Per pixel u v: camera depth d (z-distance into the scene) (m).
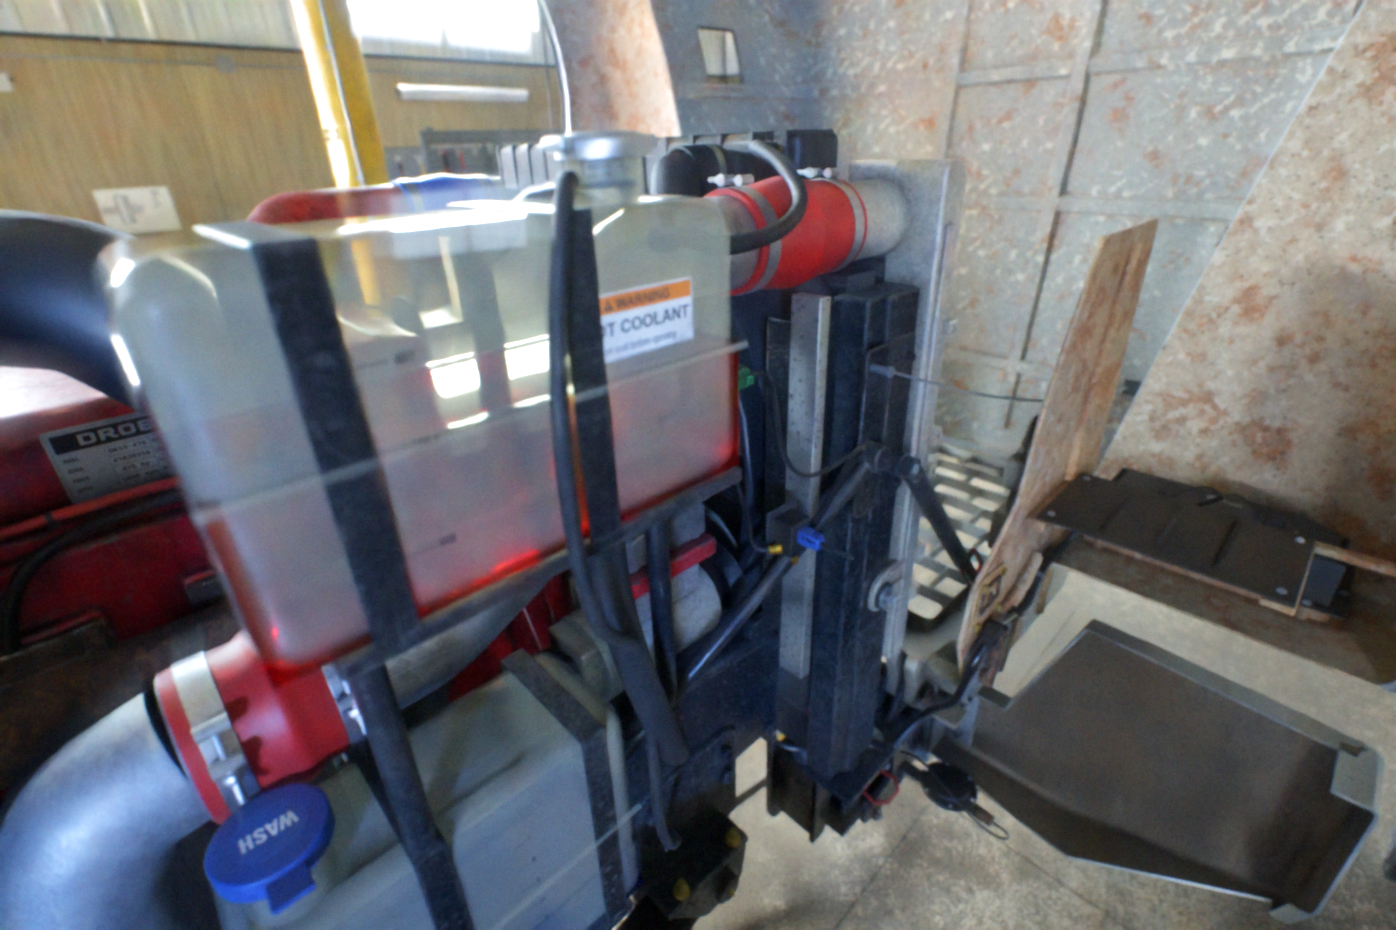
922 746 1.476
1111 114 1.873
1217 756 1.100
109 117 4.370
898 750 1.308
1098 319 1.121
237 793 0.414
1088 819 1.326
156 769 0.408
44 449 0.602
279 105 4.985
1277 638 1.080
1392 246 1.086
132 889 0.416
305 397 0.272
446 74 5.721
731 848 1.121
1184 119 1.743
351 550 0.305
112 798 0.396
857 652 1.099
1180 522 1.113
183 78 4.567
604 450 0.396
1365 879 1.711
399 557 0.323
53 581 0.614
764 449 0.982
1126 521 1.121
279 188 5.136
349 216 1.227
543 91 6.391
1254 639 1.082
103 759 0.402
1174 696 1.128
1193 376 1.335
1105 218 1.927
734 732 1.105
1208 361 1.311
